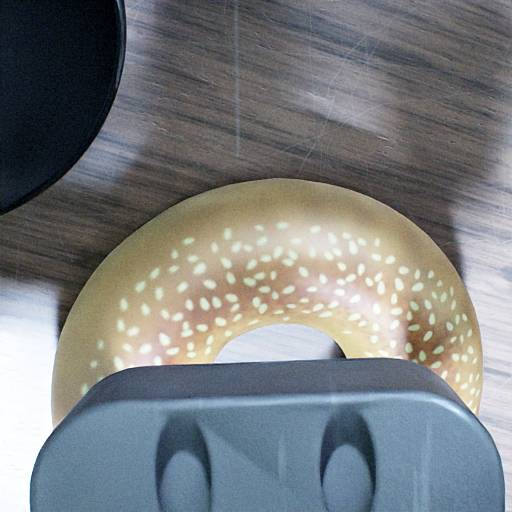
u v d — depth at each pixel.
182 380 0.141
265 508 0.130
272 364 0.153
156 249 0.288
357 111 0.312
